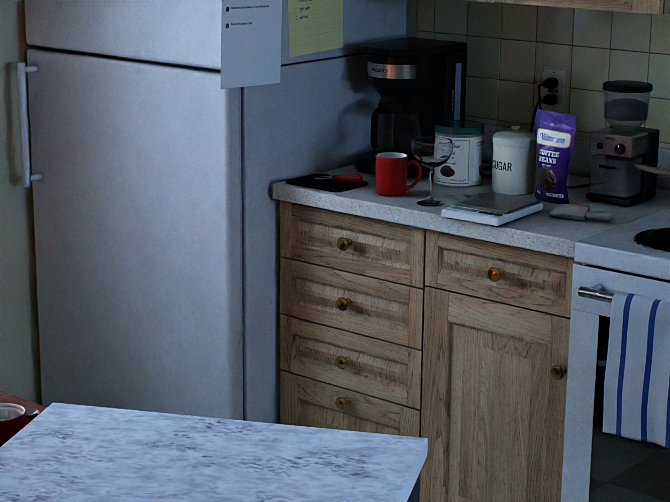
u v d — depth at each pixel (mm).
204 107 3619
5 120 4059
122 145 3838
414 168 3777
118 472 2093
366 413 3696
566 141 3478
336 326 3704
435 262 3463
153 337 3905
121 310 3968
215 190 3650
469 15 3987
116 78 3803
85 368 4115
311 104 3812
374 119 3758
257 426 2268
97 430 2246
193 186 3697
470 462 3513
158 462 2129
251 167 3675
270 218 3764
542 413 3359
